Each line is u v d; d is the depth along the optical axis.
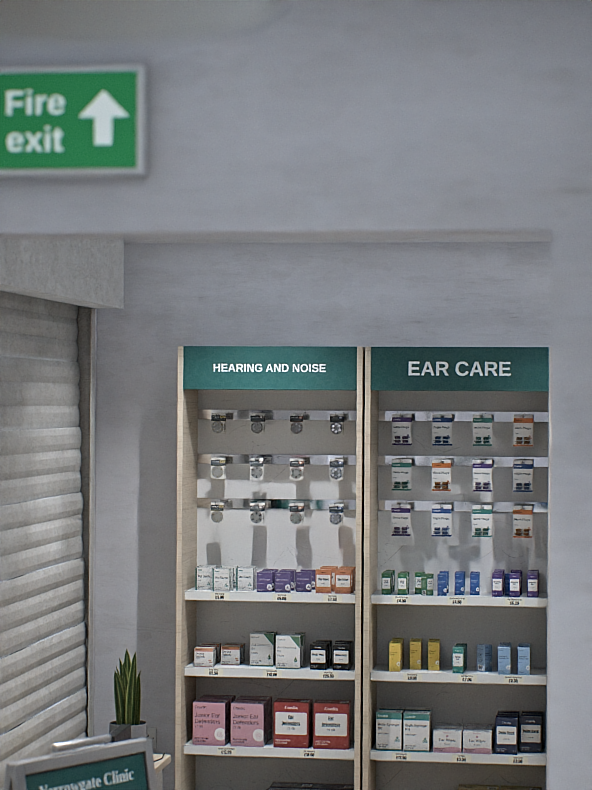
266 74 3.135
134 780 5.307
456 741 7.867
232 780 8.224
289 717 7.963
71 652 7.719
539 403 8.053
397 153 3.106
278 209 3.132
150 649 8.307
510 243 8.103
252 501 8.209
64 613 7.633
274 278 8.237
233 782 8.224
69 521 7.736
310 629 8.180
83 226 3.176
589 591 3.064
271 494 8.204
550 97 3.074
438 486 7.991
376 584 8.107
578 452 3.067
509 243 8.104
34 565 7.240
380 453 8.142
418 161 3.102
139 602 8.313
